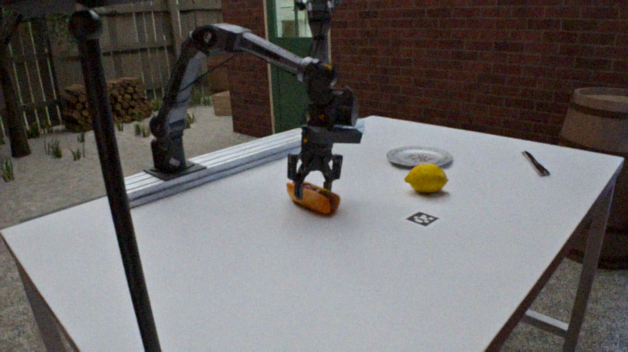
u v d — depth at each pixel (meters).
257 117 4.926
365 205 1.016
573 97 2.217
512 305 0.645
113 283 0.741
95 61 0.347
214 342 0.597
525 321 1.608
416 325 0.615
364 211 0.985
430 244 0.832
